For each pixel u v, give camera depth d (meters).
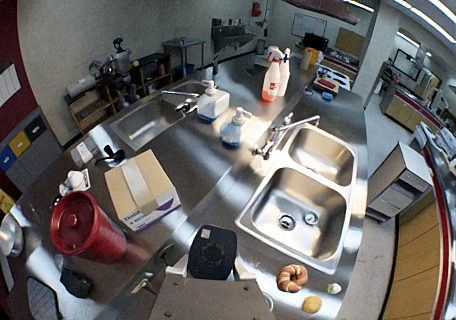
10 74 0.518
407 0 0.965
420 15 1.084
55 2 0.605
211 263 0.232
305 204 0.891
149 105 1.149
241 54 5.053
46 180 0.571
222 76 1.534
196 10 2.741
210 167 0.608
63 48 1.150
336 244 0.577
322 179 0.795
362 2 2.572
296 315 0.377
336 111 1.312
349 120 1.241
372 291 0.964
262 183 0.753
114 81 2.179
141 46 2.282
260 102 0.956
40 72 0.987
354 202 0.708
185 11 2.554
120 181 0.400
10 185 0.840
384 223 1.512
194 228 0.565
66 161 0.691
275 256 0.536
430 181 0.889
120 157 0.734
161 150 0.641
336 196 0.763
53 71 1.176
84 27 1.256
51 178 0.590
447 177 0.891
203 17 3.007
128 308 0.328
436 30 1.036
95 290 0.253
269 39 5.992
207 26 3.265
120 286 0.290
